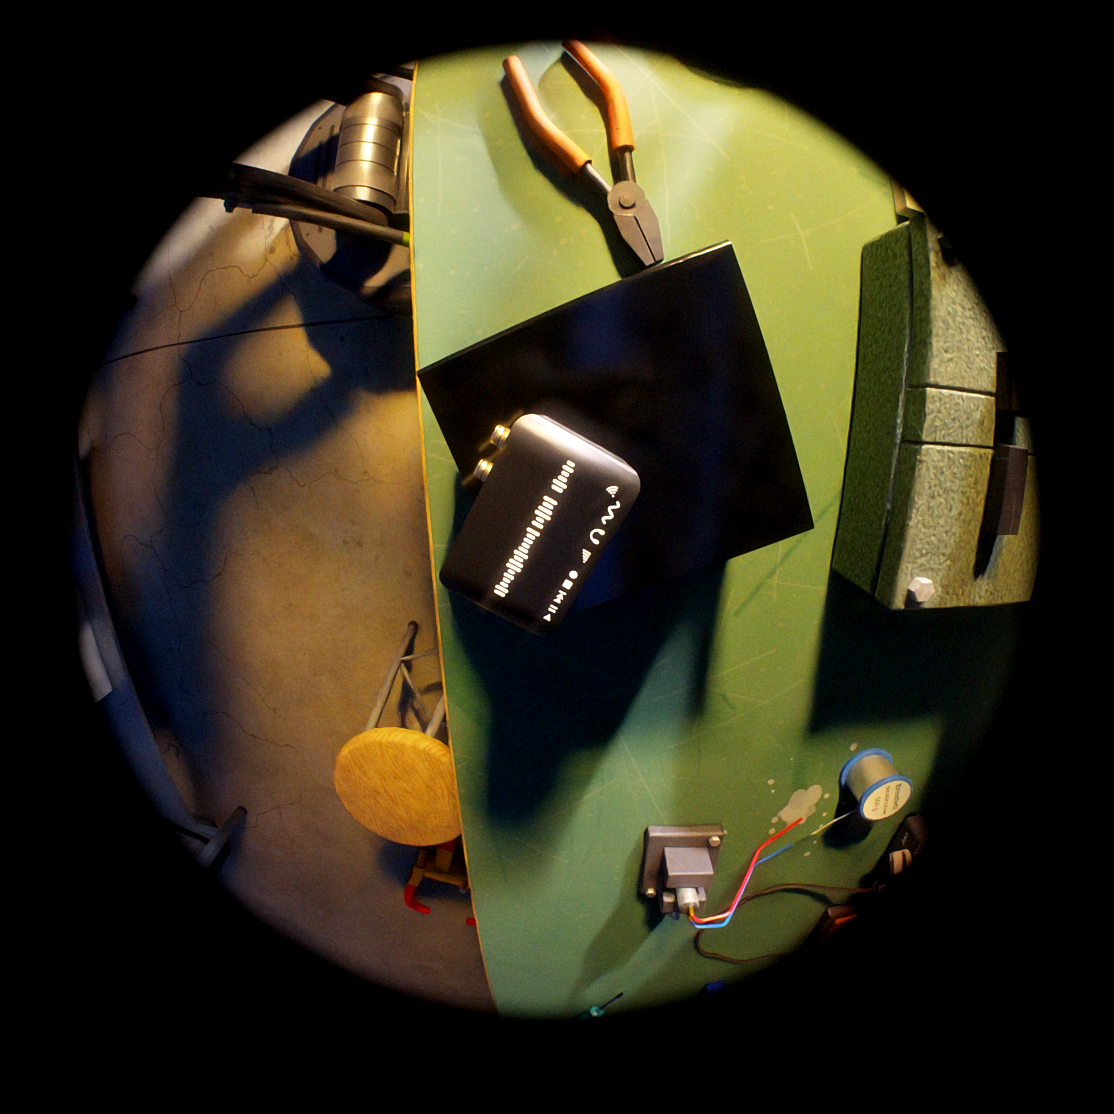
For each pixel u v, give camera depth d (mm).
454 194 244
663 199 238
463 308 262
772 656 311
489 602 172
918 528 211
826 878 376
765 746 333
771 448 192
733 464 195
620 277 252
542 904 403
